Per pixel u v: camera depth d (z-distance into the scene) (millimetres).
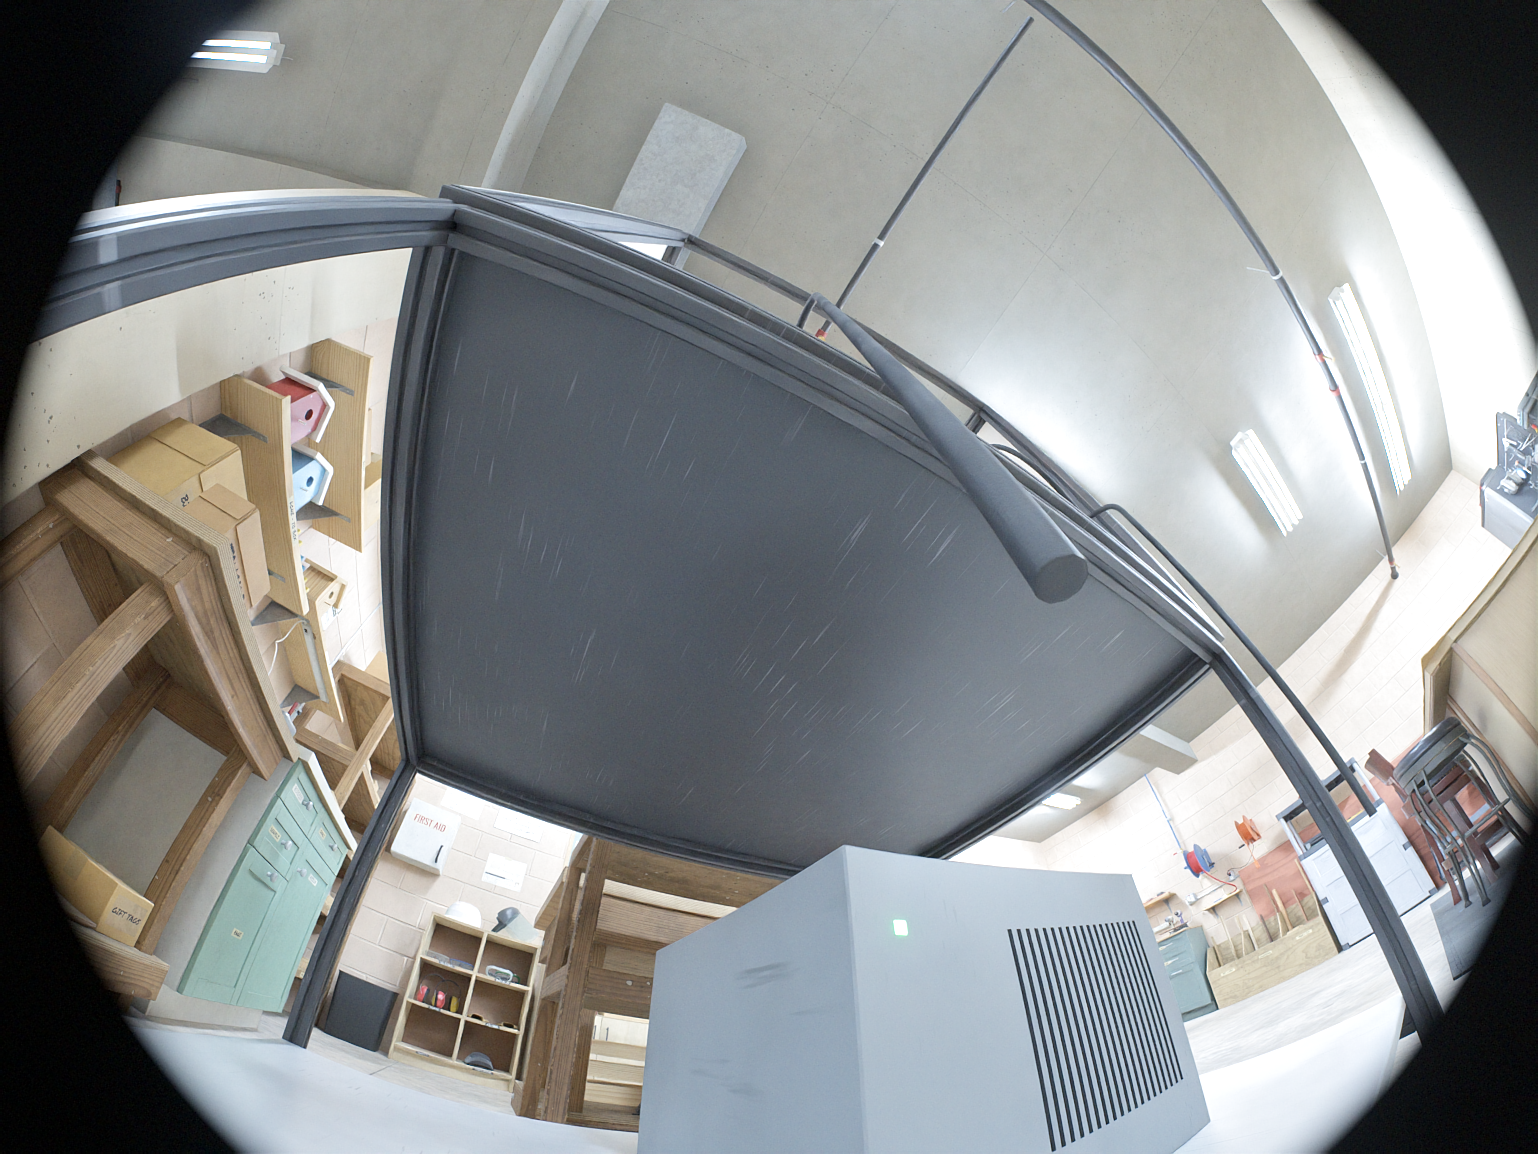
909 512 461
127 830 553
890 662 582
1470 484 2057
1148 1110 173
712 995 312
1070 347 2166
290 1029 315
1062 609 536
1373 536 2779
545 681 605
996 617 542
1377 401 1996
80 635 509
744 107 1553
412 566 482
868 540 480
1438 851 981
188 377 625
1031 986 232
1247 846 3369
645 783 752
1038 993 230
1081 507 918
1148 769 4774
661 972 421
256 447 933
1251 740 3814
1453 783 1016
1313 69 928
